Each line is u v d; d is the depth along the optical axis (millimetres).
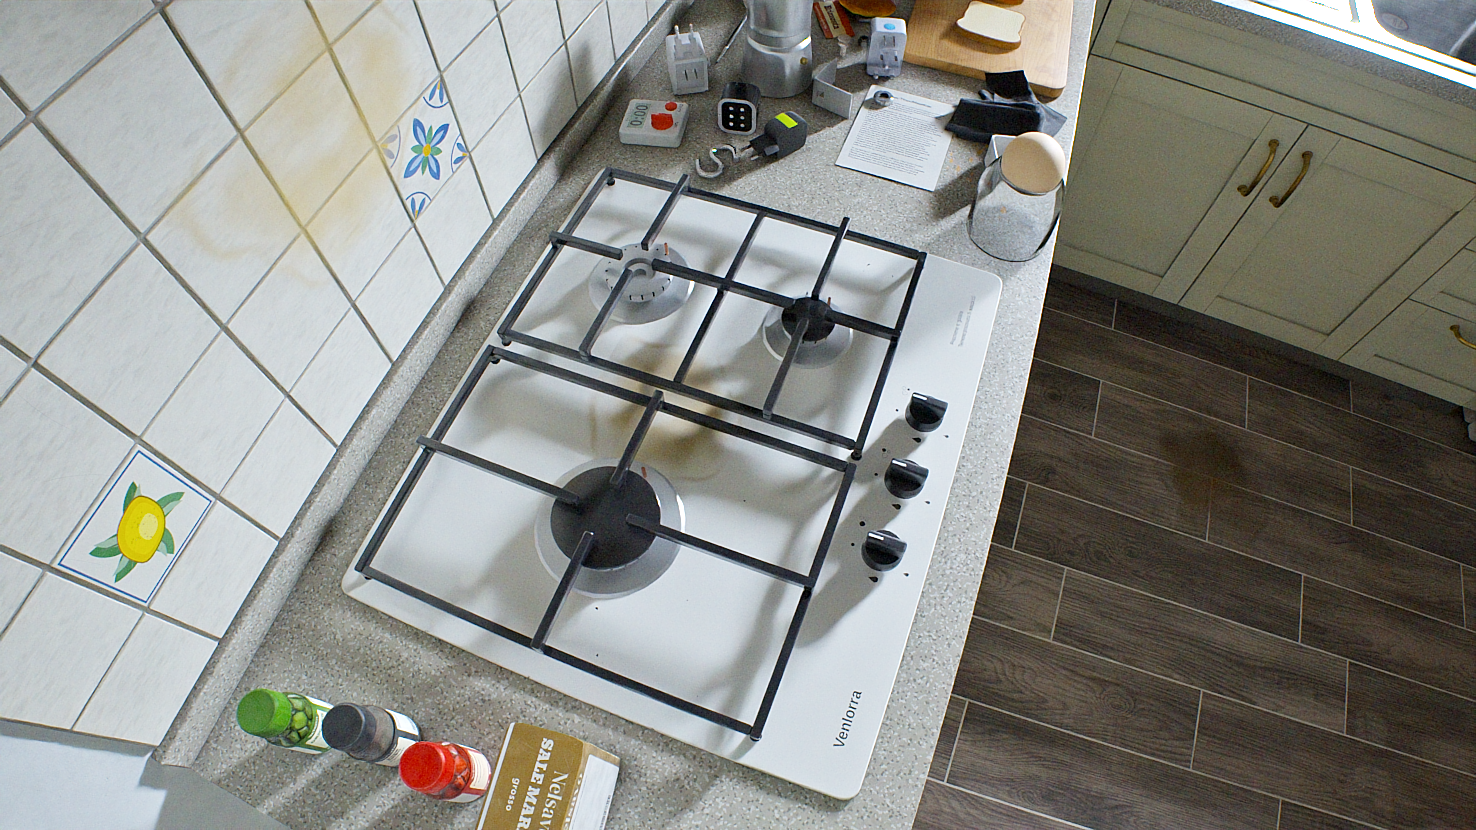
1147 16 1271
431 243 735
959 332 810
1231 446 1770
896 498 720
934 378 782
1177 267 1725
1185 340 1919
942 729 1467
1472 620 1552
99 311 417
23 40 324
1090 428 1790
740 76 1020
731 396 770
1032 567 1626
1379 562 1624
